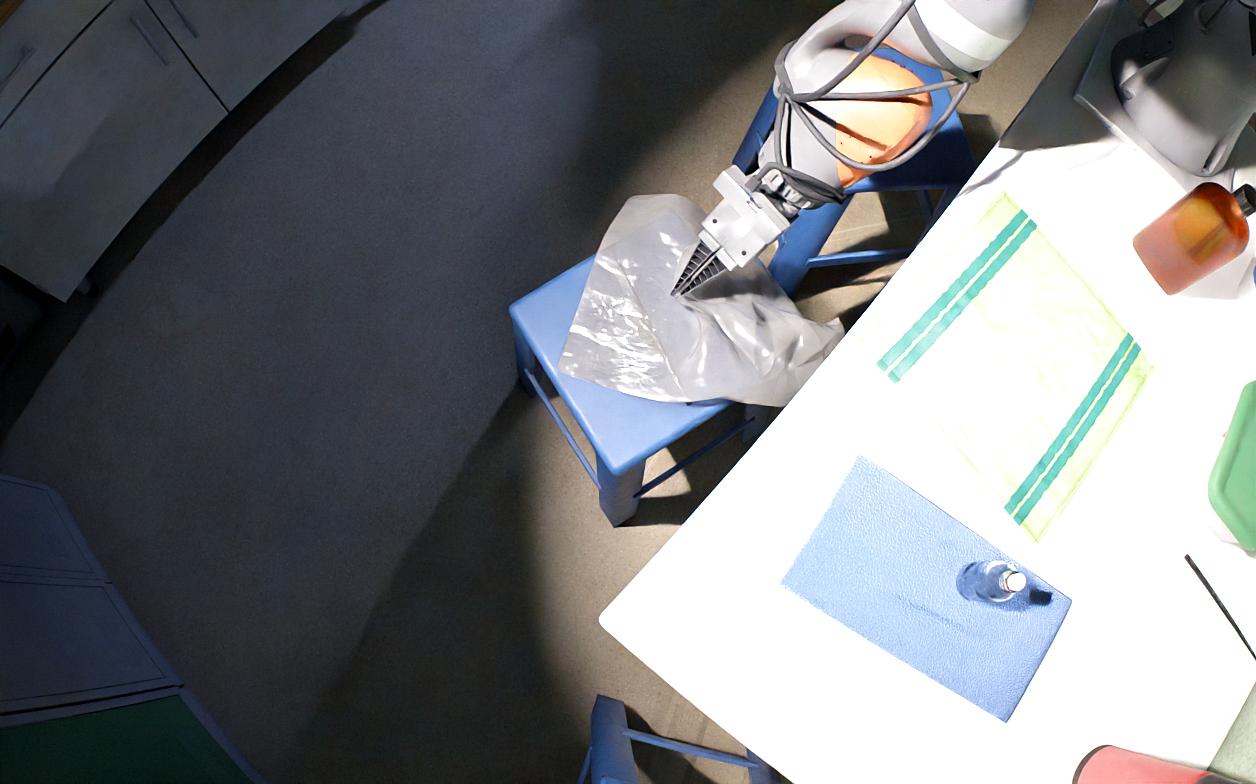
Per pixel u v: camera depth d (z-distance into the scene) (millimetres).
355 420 1441
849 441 709
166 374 1455
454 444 1435
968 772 630
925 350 731
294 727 1289
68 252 1285
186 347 1470
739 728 644
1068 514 693
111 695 1008
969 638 661
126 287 1503
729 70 1647
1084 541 686
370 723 1300
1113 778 551
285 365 1465
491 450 1433
